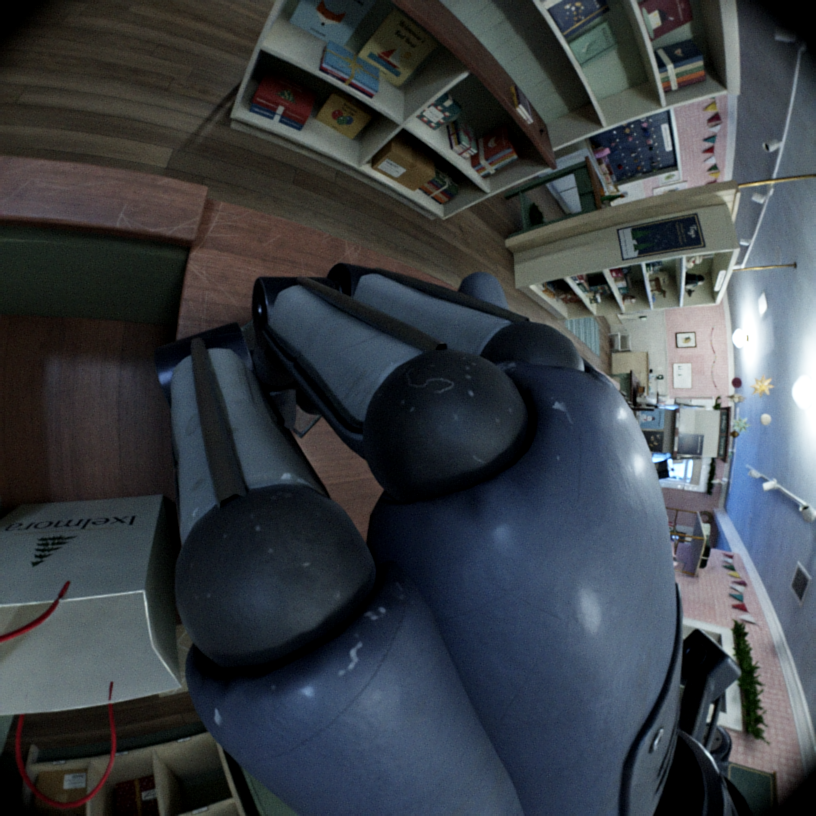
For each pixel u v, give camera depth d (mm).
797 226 955
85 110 433
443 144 1047
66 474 293
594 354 4422
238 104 702
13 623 141
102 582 162
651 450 1410
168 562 355
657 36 352
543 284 2412
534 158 1075
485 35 596
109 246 156
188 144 742
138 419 376
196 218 167
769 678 662
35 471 257
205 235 186
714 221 1087
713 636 1285
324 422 269
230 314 208
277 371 65
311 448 261
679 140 1890
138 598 286
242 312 214
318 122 990
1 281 139
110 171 117
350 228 1279
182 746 622
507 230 2308
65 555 174
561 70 676
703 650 66
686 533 4233
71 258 153
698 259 1413
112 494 344
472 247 1938
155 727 642
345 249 273
